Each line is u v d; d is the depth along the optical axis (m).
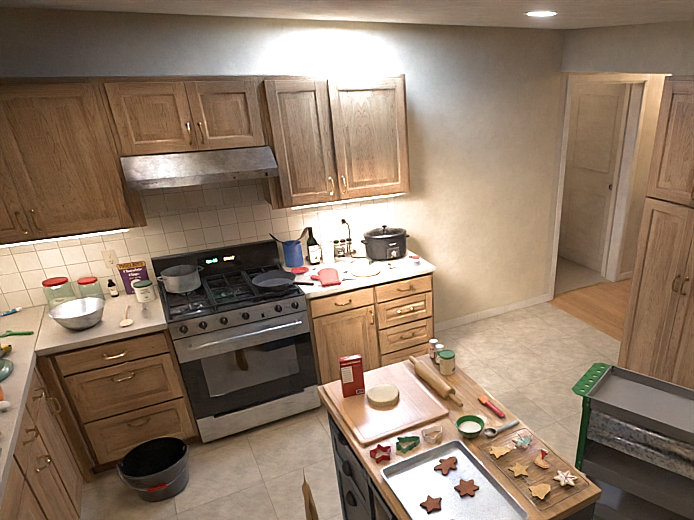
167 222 3.197
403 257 3.761
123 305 3.021
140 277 3.144
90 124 2.568
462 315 4.753
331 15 2.917
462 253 4.475
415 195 4.020
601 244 5.806
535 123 4.339
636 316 3.384
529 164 4.474
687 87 2.696
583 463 2.591
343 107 3.169
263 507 2.820
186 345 2.924
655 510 2.701
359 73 3.431
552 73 4.232
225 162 2.876
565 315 4.958
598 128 5.441
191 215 3.251
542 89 4.243
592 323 4.805
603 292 5.454
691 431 2.275
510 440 1.936
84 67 2.719
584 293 5.431
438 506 1.637
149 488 2.763
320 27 3.220
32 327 2.771
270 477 3.024
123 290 3.219
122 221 2.799
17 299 2.956
